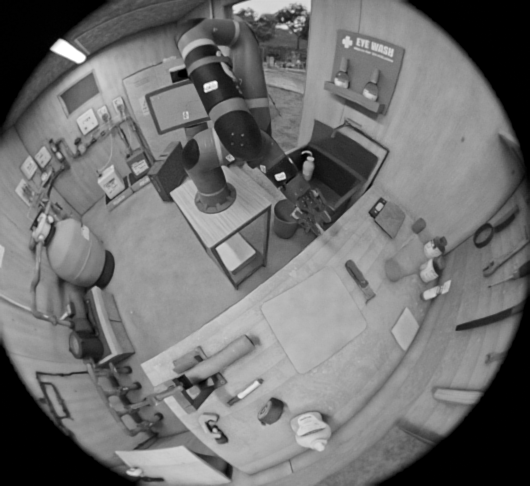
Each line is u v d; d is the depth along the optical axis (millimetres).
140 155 1810
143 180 2037
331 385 372
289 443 255
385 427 142
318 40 446
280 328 481
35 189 763
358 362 401
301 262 591
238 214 766
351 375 380
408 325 431
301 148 996
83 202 1831
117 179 1776
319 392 363
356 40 316
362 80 477
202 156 468
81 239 1004
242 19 8463
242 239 1376
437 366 182
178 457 173
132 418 603
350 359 411
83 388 430
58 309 726
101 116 1222
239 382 396
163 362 413
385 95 446
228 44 281
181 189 859
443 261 421
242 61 324
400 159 603
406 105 400
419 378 211
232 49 315
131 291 1384
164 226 1754
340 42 379
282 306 516
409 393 194
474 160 231
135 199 1993
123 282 1426
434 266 447
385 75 368
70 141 1097
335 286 539
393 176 693
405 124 468
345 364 405
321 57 530
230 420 318
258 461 205
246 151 318
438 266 432
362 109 605
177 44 208
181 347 447
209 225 741
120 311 1270
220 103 265
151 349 1122
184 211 784
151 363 405
